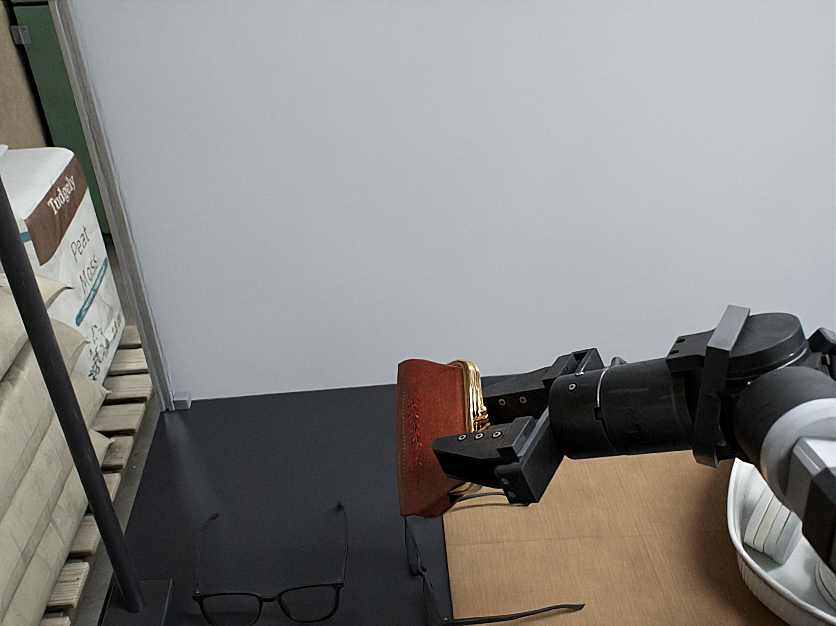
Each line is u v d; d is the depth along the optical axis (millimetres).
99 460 1868
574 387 494
